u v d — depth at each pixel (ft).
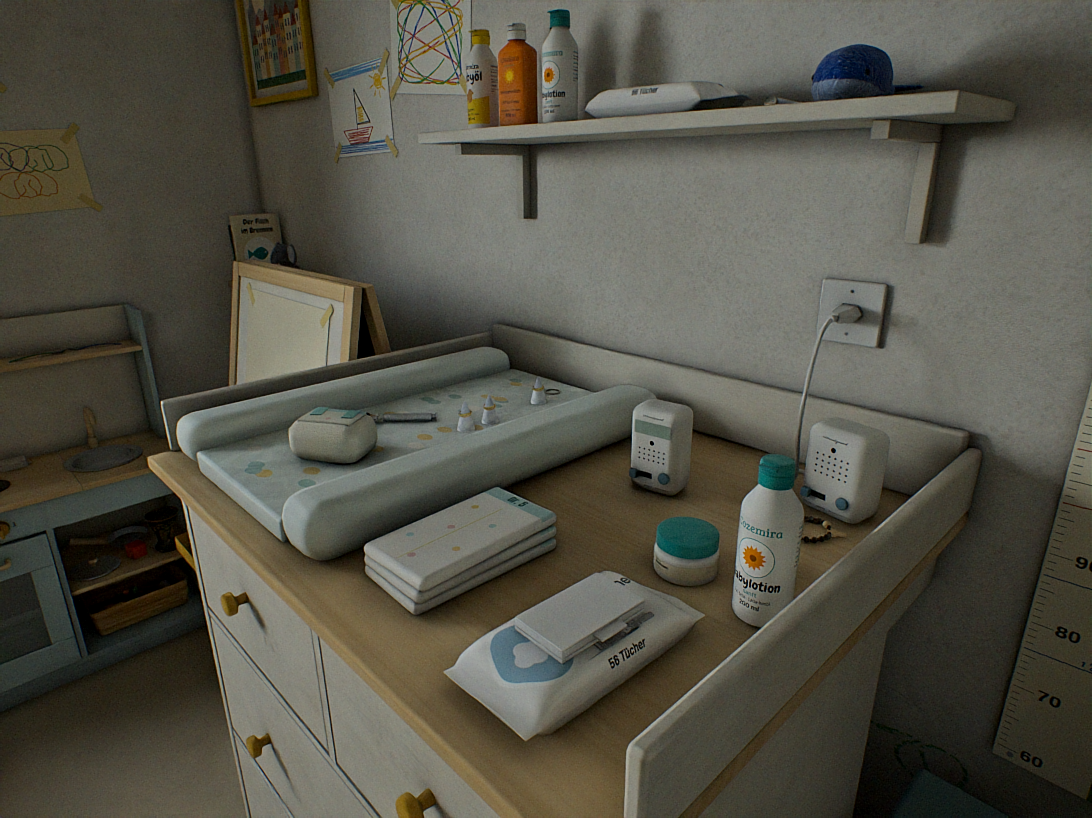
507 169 4.559
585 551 2.658
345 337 4.414
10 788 5.201
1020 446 2.765
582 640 1.881
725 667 1.618
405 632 2.202
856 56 2.402
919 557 2.519
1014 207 2.592
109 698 6.084
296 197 6.882
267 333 5.308
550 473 3.344
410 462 2.880
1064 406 2.626
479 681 1.888
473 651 1.943
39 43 5.917
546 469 3.304
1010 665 2.990
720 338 3.669
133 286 6.843
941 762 3.326
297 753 3.262
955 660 3.160
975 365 2.814
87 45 6.148
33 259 6.237
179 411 3.606
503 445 3.090
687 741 1.484
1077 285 2.510
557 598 2.054
